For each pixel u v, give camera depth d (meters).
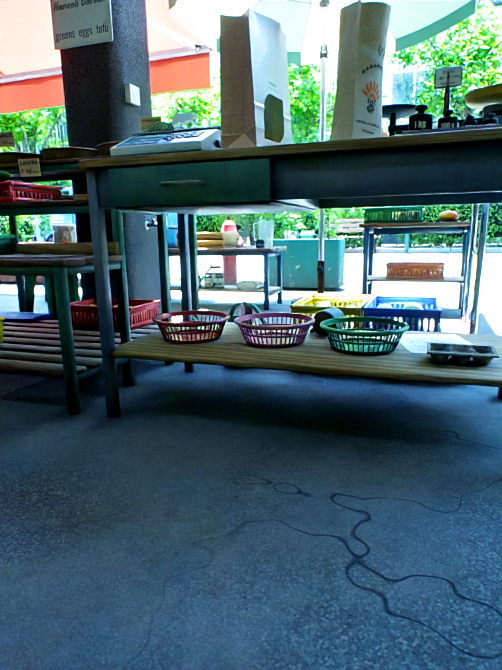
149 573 0.842
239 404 1.666
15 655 0.681
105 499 1.080
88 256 1.683
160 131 1.490
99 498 1.084
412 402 1.657
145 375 2.028
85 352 1.831
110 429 1.469
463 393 1.740
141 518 1.005
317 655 0.673
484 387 1.802
